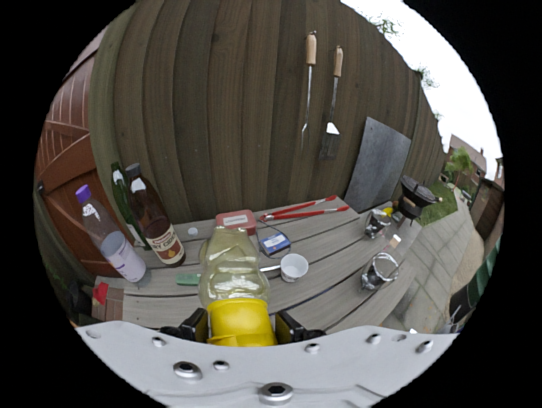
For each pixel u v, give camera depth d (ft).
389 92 1.598
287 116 1.386
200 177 1.405
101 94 0.414
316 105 1.404
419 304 1.751
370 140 1.908
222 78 0.968
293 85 1.200
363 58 1.135
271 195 1.901
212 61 0.843
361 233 1.529
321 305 0.849
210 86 0.984
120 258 0.558
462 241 2.958
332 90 1.354
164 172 1.222
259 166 1.593
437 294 1.614
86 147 0.636
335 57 0.974
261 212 1.794
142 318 0.513
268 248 1.258
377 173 2.499
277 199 1.959
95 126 0.540
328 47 1.000
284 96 1.257
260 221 1.642
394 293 0.797
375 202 3.195
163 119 0.954
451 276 1.766
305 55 1.035
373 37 0.865
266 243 1.307
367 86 1.418
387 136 2.035
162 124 0.976
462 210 6.500
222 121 1.200
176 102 0.942
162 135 1.029
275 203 1.990
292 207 1.790
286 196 1.966
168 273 0.947
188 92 0.927
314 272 1.118
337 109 1.507
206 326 0.219
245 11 0.532
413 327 1.212
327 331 0.655
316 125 1.544
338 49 0.893
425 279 2.402
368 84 1.398
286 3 0.513
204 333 0.192
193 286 0.908
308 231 1.556
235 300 0.289
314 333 0.167
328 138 1.478
